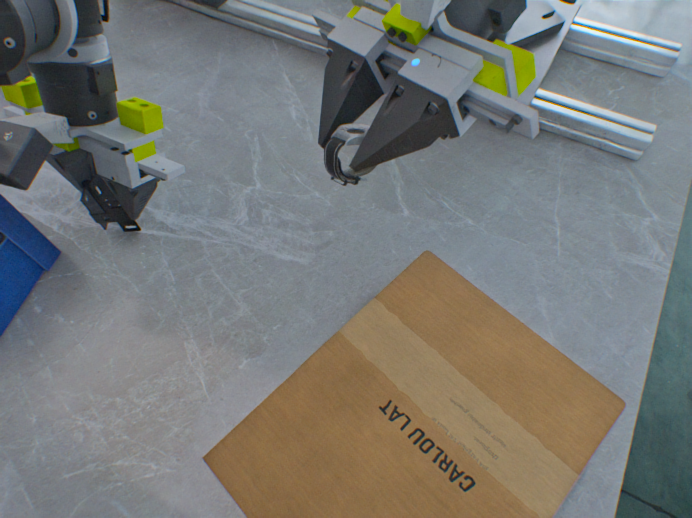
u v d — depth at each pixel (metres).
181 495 0.355
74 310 0.438
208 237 0.479
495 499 0.341
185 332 0.424
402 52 0.305
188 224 0.488
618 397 0.384
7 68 0.281
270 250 0.469
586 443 0.365
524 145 0.538
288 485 0.354
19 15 0.265
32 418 0.387
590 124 0.514
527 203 0.494
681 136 0.540
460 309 0.427
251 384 0.398
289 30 0.627
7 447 0.376
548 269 0.451
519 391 0.387
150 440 0.376
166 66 0.625
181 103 0.586
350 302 0.437
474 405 0.382
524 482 0.347
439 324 0.420
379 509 0.344
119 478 0.362
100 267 0.462
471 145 0.539
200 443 0.374
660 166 0.517
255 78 0.609
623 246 0.463
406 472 0.356
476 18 0.288
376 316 0.425
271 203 0.500
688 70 0.599
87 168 0.459
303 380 0.395
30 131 0.333
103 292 0.447
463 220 0.484
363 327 0.420
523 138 0.543
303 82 0.603
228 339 0.420
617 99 0.574
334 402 0.385
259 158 0.535
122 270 0.460
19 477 0.364
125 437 0.377
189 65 0.625
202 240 0.477
